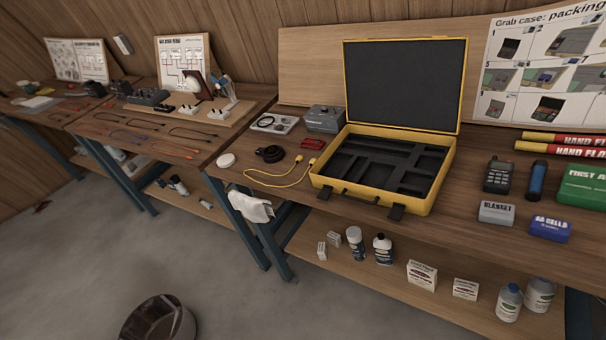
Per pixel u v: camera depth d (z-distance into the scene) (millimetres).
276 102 1546
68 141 3267
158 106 1791
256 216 1163
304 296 1736
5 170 2985
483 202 805
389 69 967
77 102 2322
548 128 948
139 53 2237
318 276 1802
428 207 832
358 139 1148
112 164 2215
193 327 1705
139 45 2169
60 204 3061
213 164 1291
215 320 1766
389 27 1147
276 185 1097
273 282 1848
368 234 1631
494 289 1287
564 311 1209
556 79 924
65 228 2756
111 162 2207
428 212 844
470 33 1010
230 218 1617
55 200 3137
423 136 1005
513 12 943
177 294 1958
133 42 2184
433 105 946
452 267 1397
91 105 2205
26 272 2465
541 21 917
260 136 1357
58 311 2107
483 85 1023
